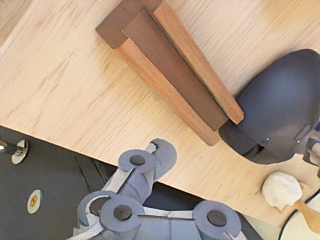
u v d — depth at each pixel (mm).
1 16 343
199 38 281
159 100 300
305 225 616
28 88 235
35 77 233
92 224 120
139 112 297
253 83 333
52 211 440
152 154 162
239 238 112
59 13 216
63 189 443
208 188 428
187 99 276
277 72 327
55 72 237
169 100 251
